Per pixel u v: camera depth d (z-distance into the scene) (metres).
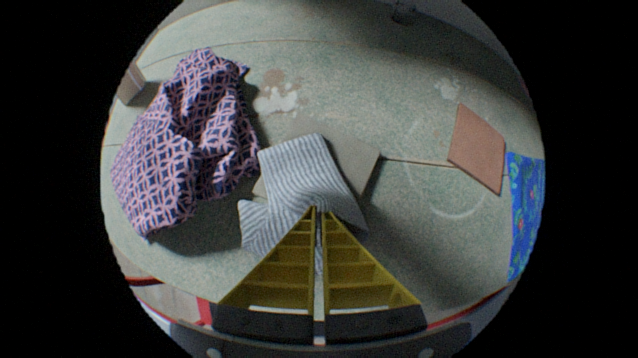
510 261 0.218
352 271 0.102
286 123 0.272
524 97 0.332
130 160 0.200
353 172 0.247
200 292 0.213
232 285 0.219
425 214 0.247
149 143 0.197
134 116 0.274
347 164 0.250
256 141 0.247
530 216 0.231
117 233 0.218
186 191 0.193
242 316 0.066
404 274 0.228
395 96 0.289
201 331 0.058
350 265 0.100
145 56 0.324
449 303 0.216
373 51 0.312
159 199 0.186
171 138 0.202
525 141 0.289
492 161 0.259
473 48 0.347
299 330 0.064
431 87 0.298
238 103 0.255
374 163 0.251
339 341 0.061
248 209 0.225
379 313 0.070
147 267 0.212
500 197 0.255
